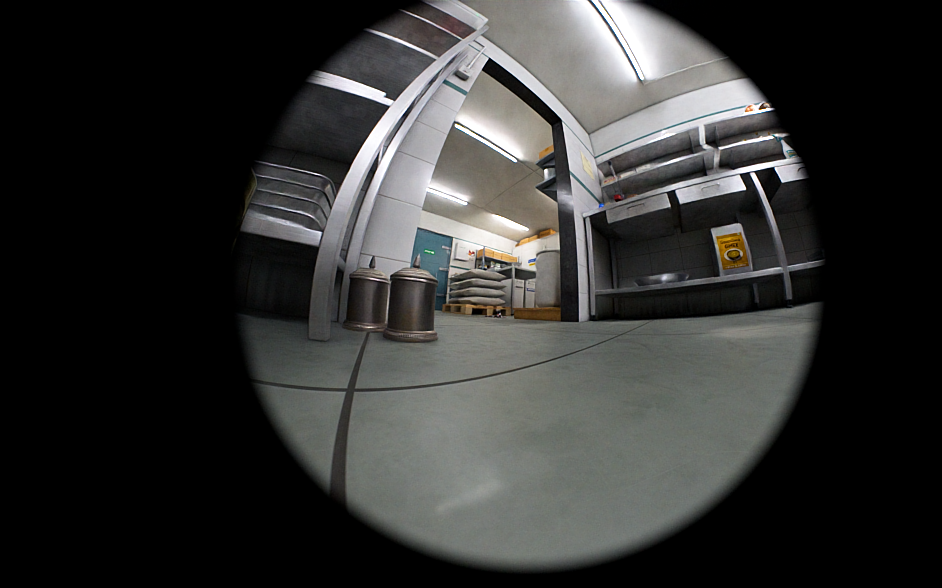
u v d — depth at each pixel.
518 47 0.990
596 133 2.070
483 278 2.728
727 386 0.075
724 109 0.794
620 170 1.775
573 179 1.412
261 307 0.159
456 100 0.648
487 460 0.053
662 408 0.080
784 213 0.522
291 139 0.162
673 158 1.329
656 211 0.990
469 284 2.610
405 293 0.292
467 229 5.210
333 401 0.058
